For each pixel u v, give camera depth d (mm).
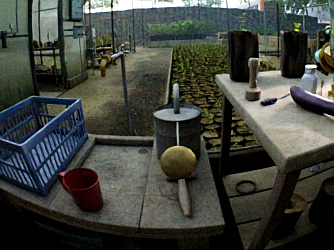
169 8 15062
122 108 2641
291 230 445
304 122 401
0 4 1690
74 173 518
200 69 4025
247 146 1166
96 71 5258
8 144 440
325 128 349
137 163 822
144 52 9571
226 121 934
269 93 643
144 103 2835
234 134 1481
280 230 444
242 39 788
